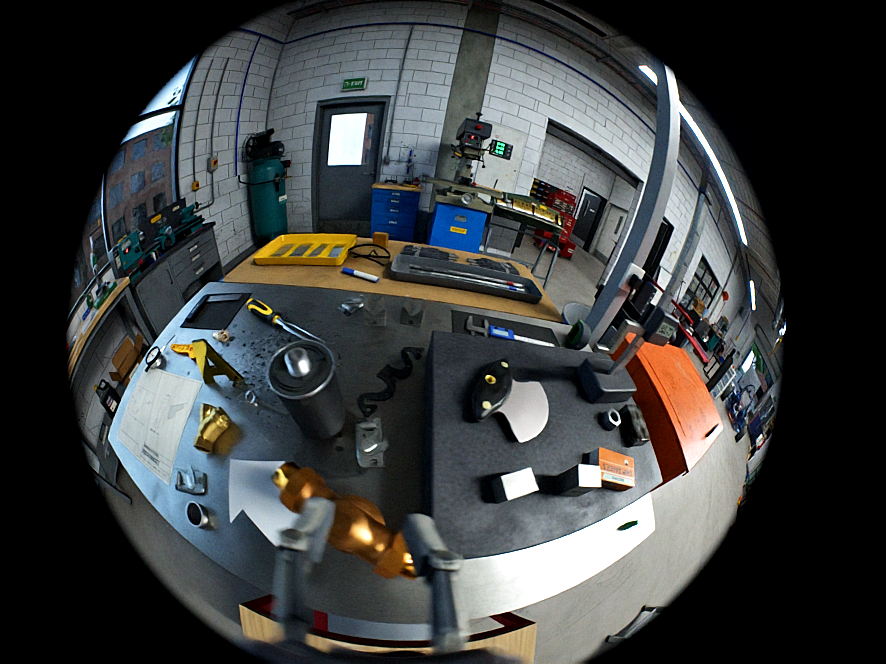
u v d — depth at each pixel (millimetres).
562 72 1043
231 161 1425
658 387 376
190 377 269
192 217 1025
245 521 153
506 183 2451
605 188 4691
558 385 299
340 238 820
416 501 235
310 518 63
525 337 498
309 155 2142
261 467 216
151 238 716
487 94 1600
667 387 381
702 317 2364
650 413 377
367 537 106
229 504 158
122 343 518
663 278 2925
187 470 154
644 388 420
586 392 289
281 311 450
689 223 1913
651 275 3044
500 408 245
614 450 217
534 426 231
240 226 2117
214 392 270
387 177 2469
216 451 204
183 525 89
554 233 2358
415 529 77
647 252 385
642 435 210
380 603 123
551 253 4533
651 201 299
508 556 180
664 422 319
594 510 157
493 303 641
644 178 1808
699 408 325
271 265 640
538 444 226
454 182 1775
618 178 4186
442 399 259
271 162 1759
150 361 223
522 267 926
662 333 191
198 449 182
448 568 50
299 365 200
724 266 1962
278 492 200
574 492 164
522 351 343
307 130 1872
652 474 177
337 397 248
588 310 1203
